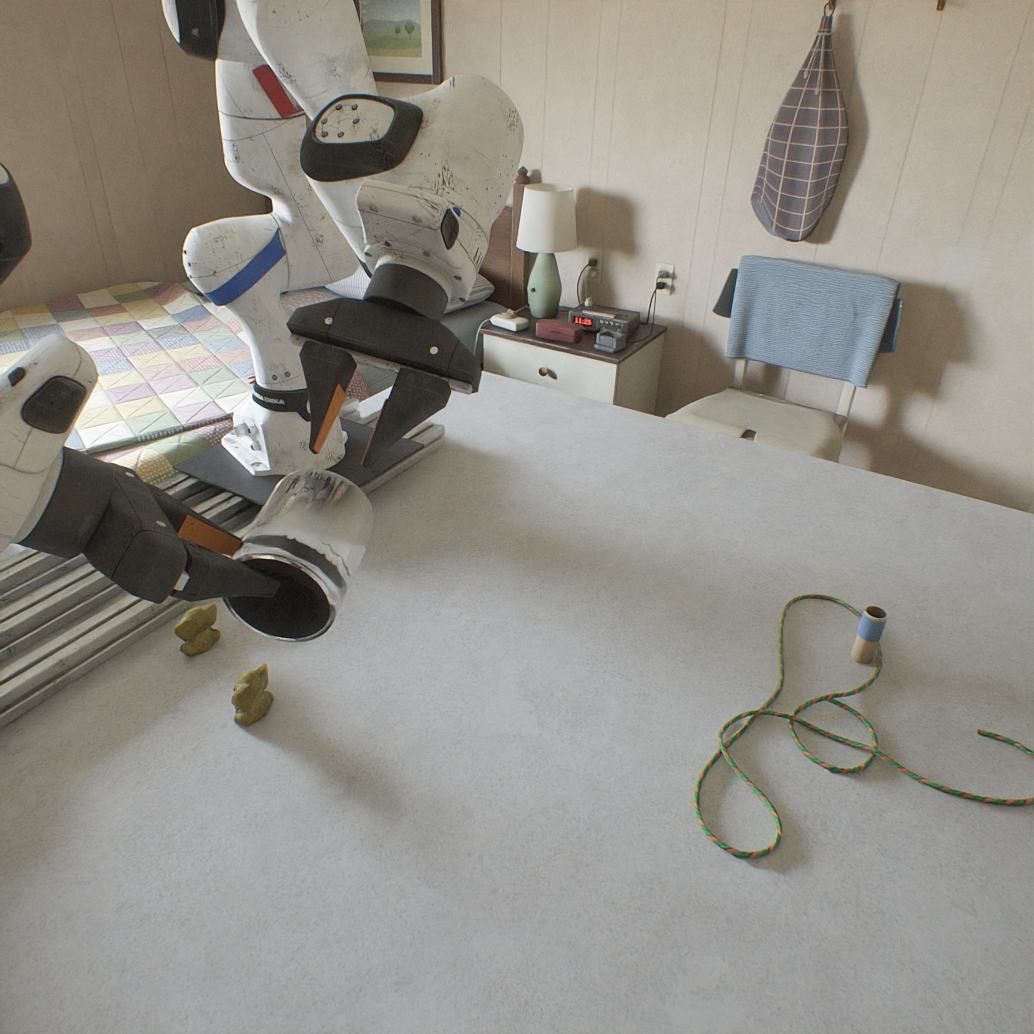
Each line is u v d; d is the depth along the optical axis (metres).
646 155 2.701
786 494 1.324
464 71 2.932
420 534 1.206
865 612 0.947
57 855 0.737
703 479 1.365
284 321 1.152
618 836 0.762
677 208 2.722
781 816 0.783
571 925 0.686
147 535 0.439
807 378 2.730
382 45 3.059
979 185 2.231
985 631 1.029
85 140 2.994
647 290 2.912
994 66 2.101
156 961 0.655
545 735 0.868
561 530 1.221
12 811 0.777
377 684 0.932
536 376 2.833
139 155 3.190
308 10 0.726
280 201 1.076
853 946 0.674
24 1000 0.628
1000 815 0.788
